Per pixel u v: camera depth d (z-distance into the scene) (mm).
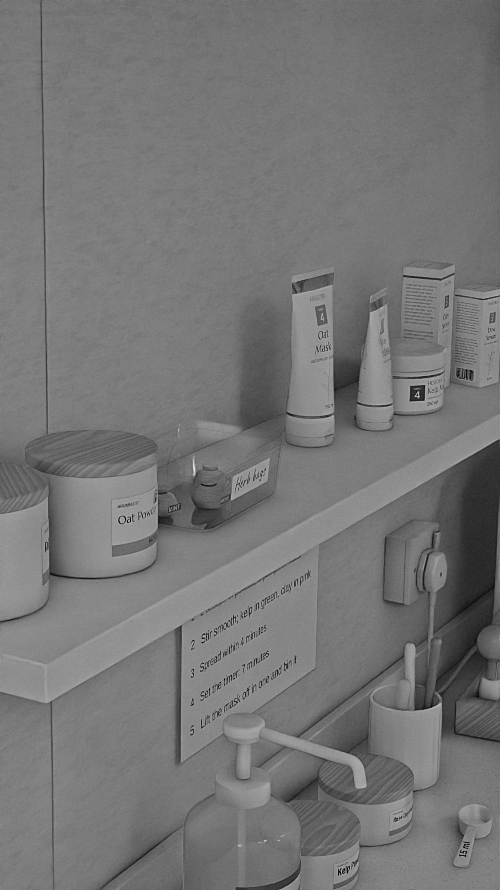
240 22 1748
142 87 1613
